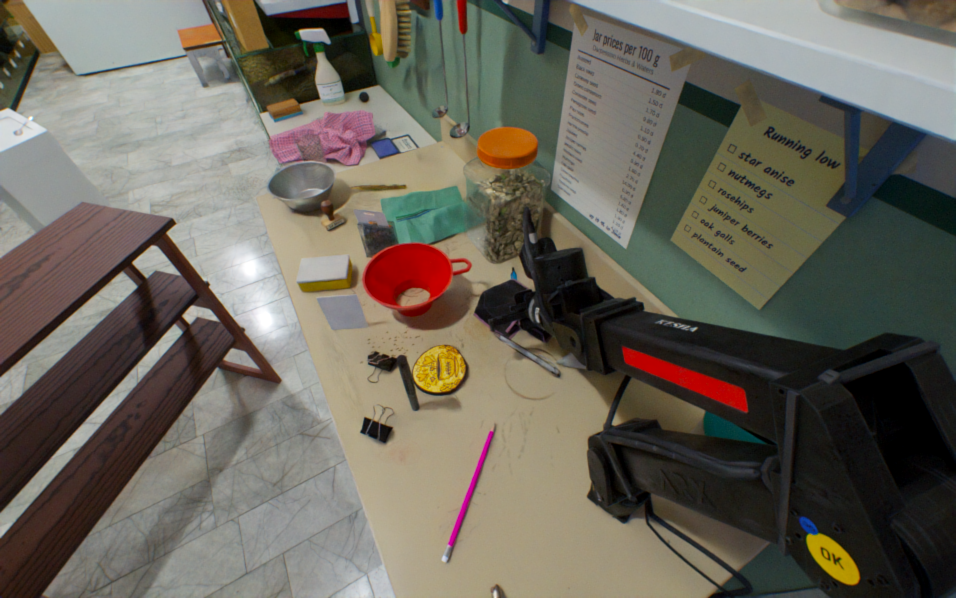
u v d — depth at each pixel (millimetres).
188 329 1421
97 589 1184
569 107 663
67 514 1039
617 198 647
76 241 979
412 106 1296
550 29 633
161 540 1263
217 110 3239
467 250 841
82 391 998
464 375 638
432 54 1028
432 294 719
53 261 934
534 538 498
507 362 663
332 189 997
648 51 501
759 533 264
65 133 3043
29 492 1365
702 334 296
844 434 184
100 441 1163
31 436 925
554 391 627
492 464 558
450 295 761
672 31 266
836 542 195
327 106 1390
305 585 1178
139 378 1645
